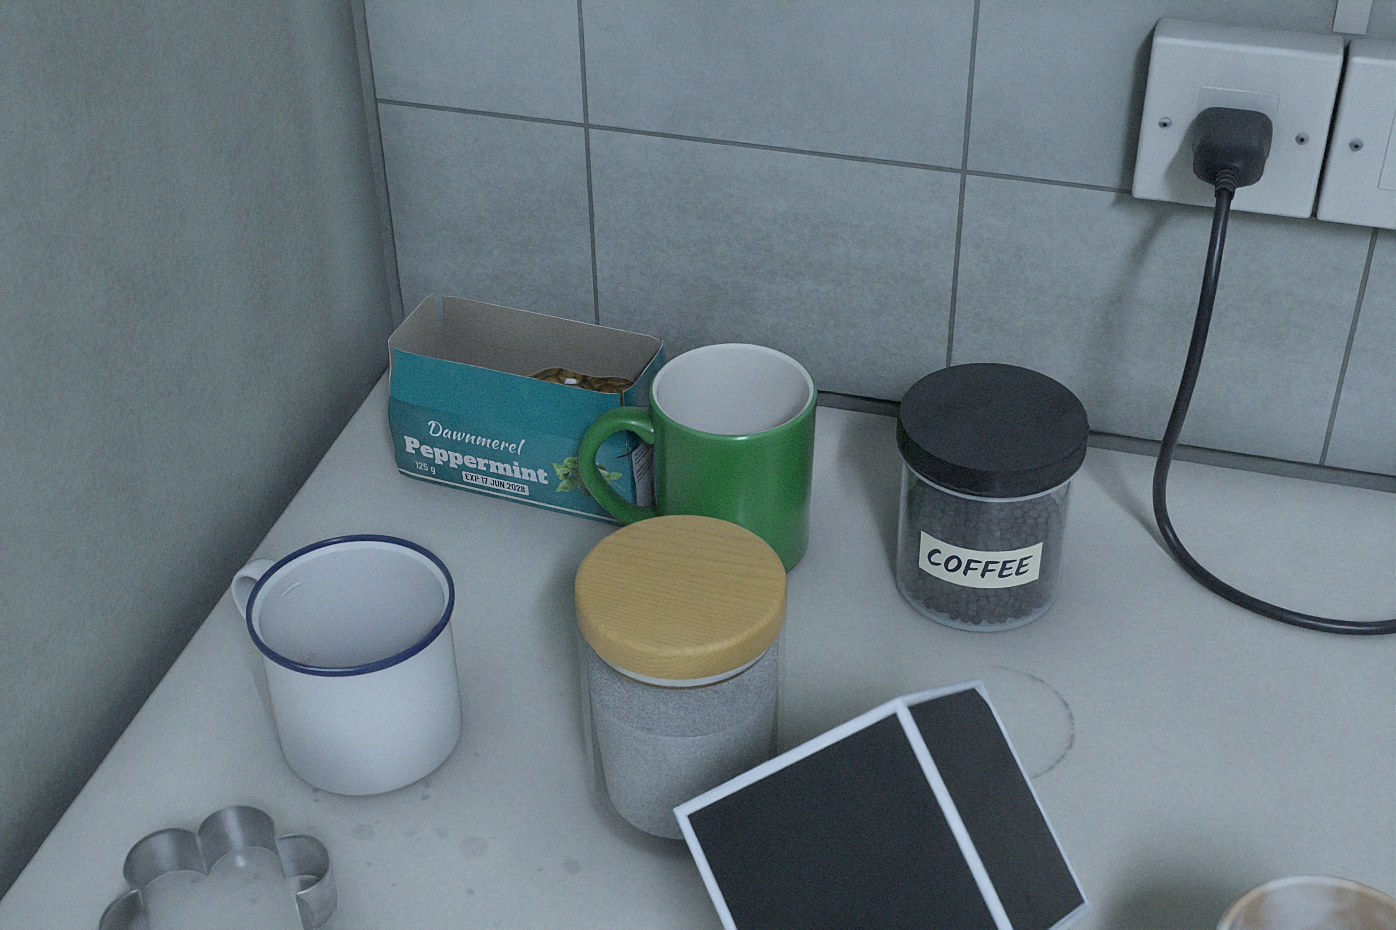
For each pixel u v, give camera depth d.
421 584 0.850
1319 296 0.948
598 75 0.986
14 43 0.733
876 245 1.001
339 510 0.992
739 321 1.054
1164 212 0.944
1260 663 0.892
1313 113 0.870
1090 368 1.009
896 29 0.926
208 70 0.878
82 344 0.811
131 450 0.864
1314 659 0.893
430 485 1.008
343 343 1.069
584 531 0.976
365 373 1.105
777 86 0.962
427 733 0.825
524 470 0.977
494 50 0.994
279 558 0.962
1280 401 0.990
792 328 1.047
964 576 0.890
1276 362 0.977
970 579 0.890
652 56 0.971
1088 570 0.946
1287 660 0.893
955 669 0.891
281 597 0.838
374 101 1.043
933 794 0.642
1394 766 0.839
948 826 0.640
